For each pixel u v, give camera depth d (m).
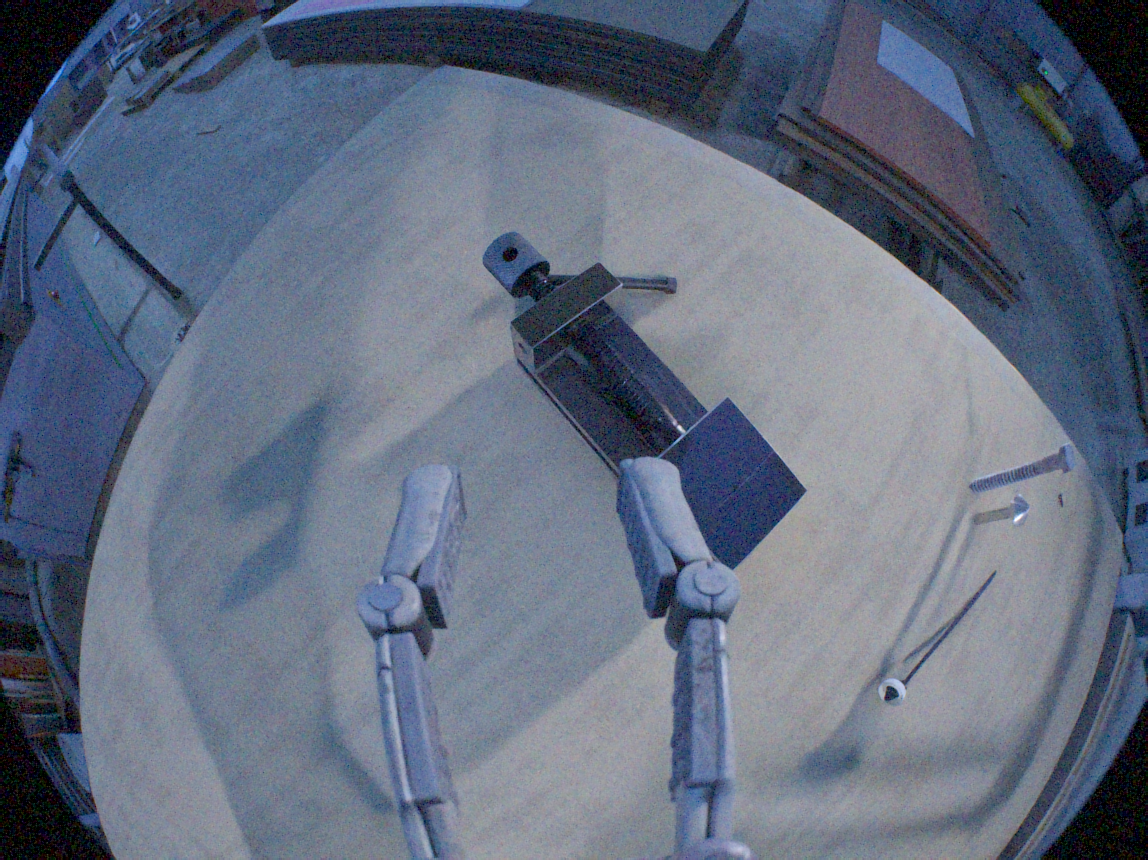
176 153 1.551
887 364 0.316
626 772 0.236
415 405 0.291
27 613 0.726
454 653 0.253
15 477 0.492
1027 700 0.235
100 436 0.968
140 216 1.424
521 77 1.617
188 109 1.695
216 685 0.229
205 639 0.238
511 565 0.269
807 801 0.227
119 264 1.344
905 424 0.304
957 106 1.075
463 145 0.353
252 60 1.814
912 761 0.231
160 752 0.197
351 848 0.203
